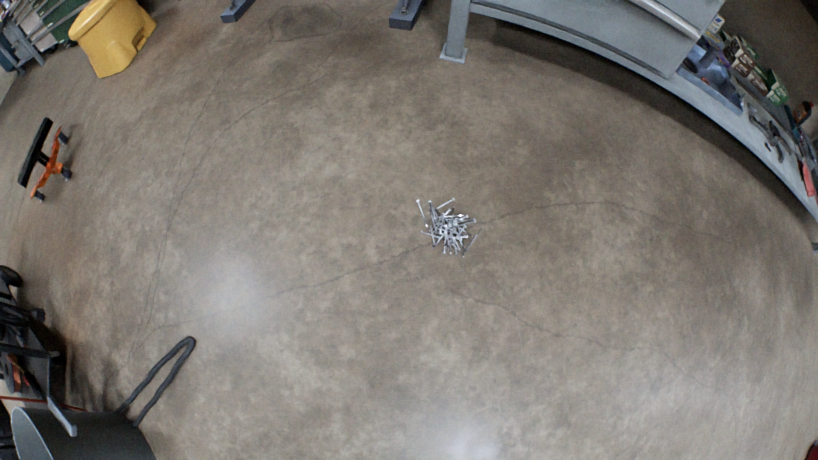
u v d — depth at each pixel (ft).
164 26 3.402
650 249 2.526
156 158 2.730
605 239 2.545
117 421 1.804
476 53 3.044
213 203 2.596
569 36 2.297
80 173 2.721
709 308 2.367
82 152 2.810
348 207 2.591
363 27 3.142
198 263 2.457
